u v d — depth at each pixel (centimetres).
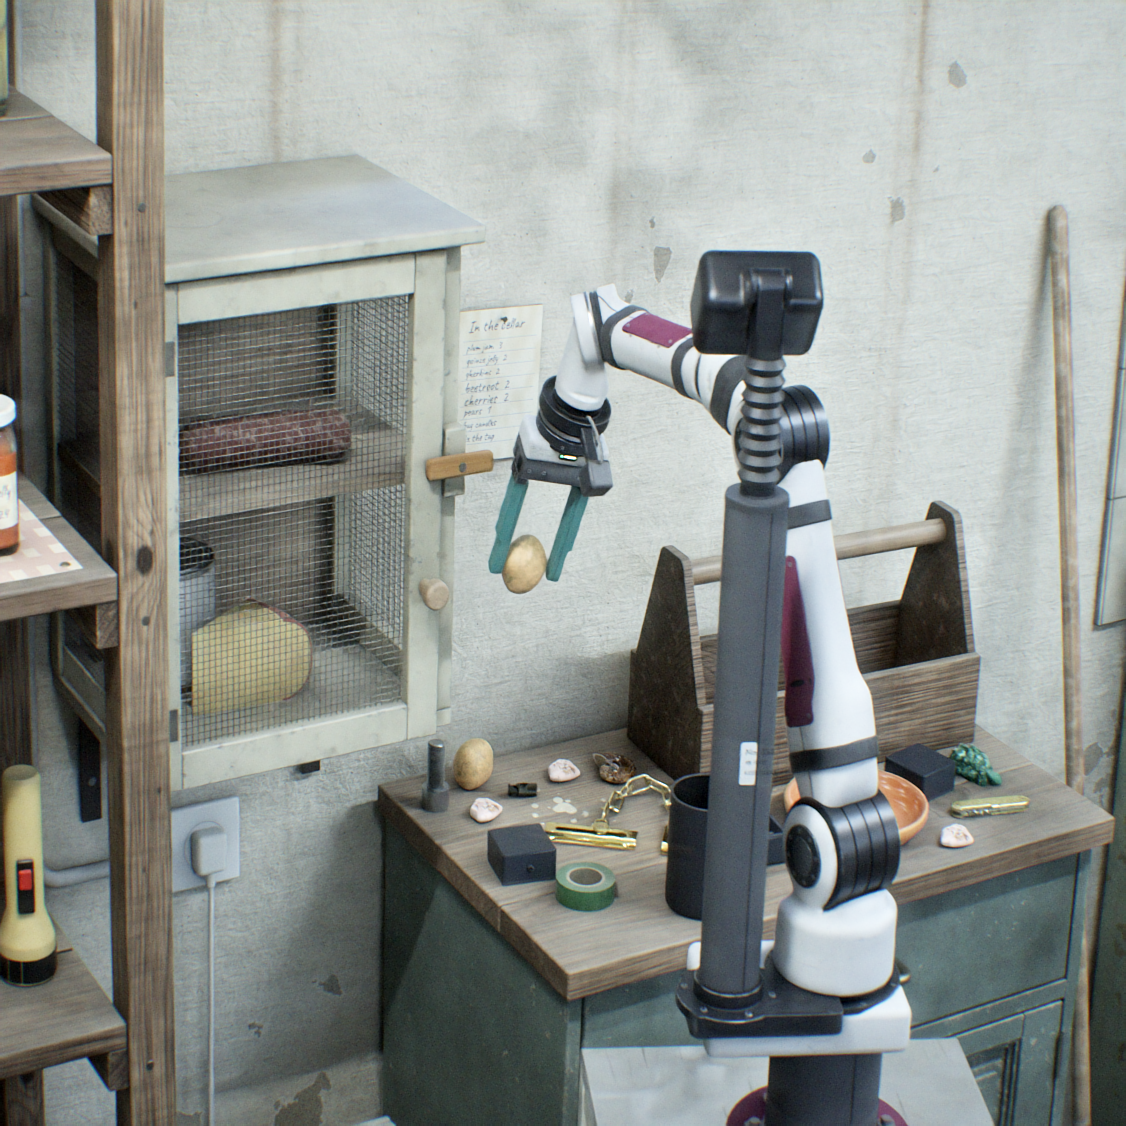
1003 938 293.6
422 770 300.6
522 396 293.1
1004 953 294.3
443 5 275.5
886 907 224.9
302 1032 302.0
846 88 304.9
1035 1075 302.7
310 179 264.3
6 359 254.1
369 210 254.7
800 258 209.5
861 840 221.6
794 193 305.2
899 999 225.5
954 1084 250.9
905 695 303.5
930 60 310.0
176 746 250.9
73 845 280.2
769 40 297.6
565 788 295.9
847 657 222.7
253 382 274.7
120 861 232.5
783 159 303.1
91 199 213.5
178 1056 294.2
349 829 297.7
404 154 278.1
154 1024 237.3
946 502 330.3
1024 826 291.9
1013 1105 302.6
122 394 219.1
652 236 296.9
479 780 293.0
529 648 303.6
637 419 302.7
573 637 306.4
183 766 252.0
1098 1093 368.5
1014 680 344.6
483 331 288.3
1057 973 299.8
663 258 298.4
